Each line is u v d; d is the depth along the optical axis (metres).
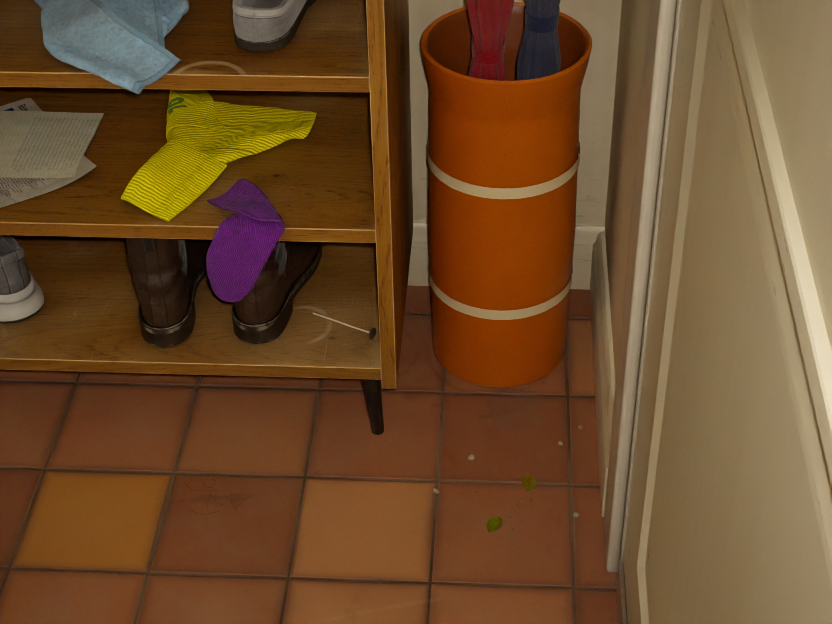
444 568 1.675
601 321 1.878
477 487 1.774
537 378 1.914
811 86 0.688
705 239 0.999
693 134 1.084
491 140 1.676
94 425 1.871
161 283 1.727
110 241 1.959
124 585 1.664
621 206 1.740
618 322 1.743
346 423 1.866
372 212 1.650
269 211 1.629
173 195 1.665
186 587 1.660
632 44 1.643
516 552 1.691
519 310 1.824
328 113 1.818
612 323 1.835
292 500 1.762
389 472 1.796
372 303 1.846
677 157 1.210
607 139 1.935
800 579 0.664
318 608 1.633
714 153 0.967
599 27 1.835
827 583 0.610
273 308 1.768
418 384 1.921
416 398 1.900
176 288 1.745
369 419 1.839
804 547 0.657
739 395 0.843
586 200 1.997
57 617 1.629
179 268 1.738
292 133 1.760
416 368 1.946
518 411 1.877
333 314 1.830
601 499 1.741
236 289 1.671
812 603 0.638
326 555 1.693
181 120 1.760
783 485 0.708
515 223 1.743
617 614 1.618
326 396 1.906
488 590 1.648
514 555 1.688
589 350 1.968
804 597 0.654
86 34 1.543
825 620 0.612
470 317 1.843
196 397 1.909
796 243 0.697
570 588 1.648
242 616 1.626
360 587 1.655
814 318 0.653
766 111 0.790
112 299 1.861
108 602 1.645
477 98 1.641
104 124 1.808
